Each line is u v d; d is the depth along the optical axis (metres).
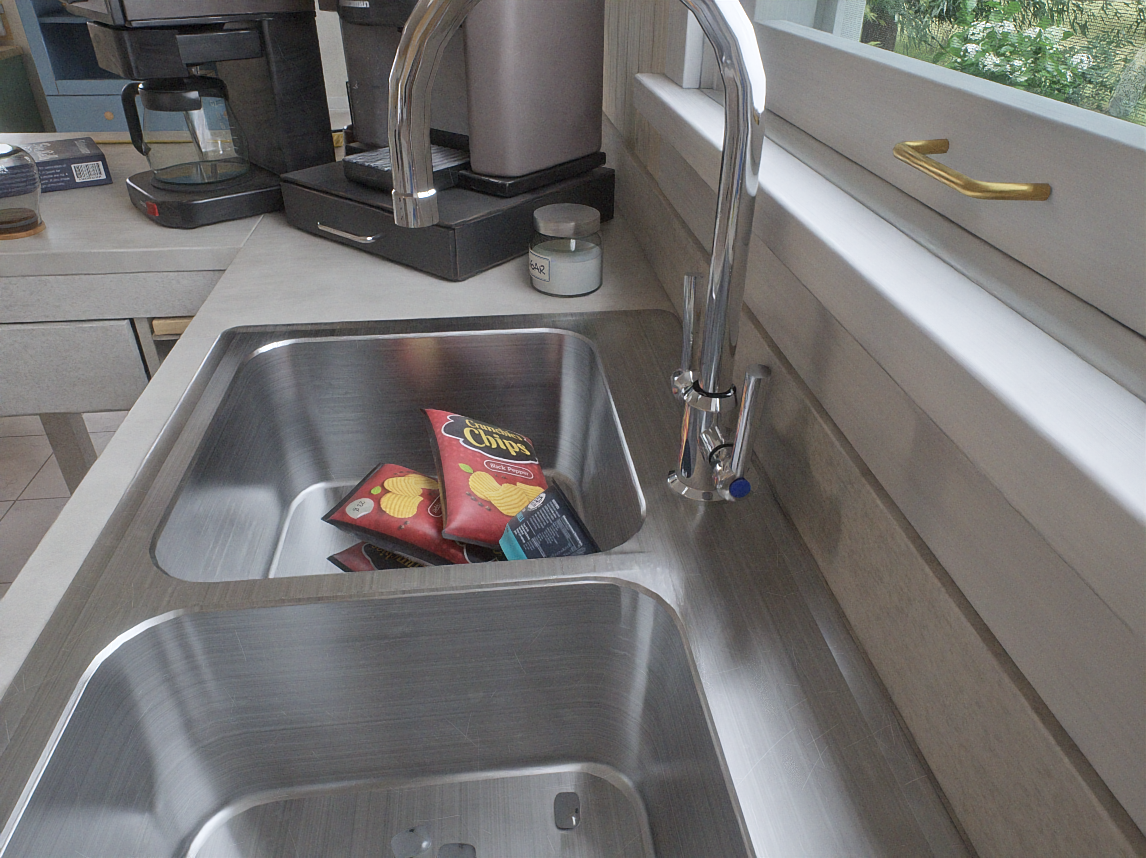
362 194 0.974
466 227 0.901
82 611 0.476
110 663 0.454
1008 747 0.331
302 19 1.054
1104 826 0.280
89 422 2.275
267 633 0.494
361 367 0.812
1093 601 0.282
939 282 0.366
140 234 1.057
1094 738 0.285
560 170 1.011
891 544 0.420
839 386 0.477
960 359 0.304
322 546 0.780
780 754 0.399
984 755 0.348
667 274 0.894
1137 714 0.265
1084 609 0.287
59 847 0.396
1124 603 0.230
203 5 0.971
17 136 1.526
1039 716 0.315
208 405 0.680
